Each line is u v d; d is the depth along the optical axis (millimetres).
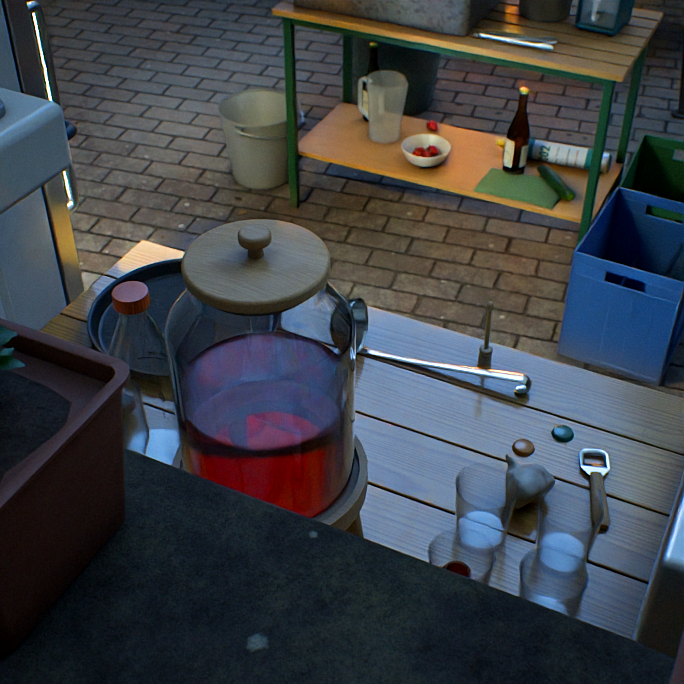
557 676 700
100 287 1686
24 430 699
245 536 794
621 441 1409
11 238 1558
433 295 2954
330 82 4037
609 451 1395
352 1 2818
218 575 766
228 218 3278
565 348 2727
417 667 705
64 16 4553
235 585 759
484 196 2999
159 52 4256
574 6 2915
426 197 3371
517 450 1389
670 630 789
